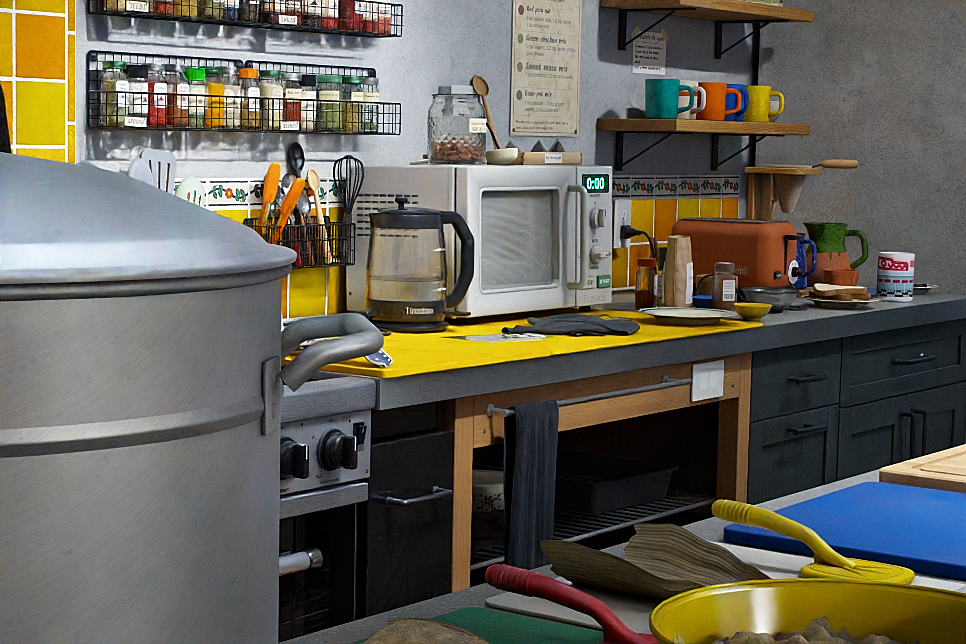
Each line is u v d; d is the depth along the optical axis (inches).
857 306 166.26
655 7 175.77
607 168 155.47
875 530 64.62
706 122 176.52
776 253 169.08
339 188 148.95
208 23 136.61
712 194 195.02
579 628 52.17
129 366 26.96
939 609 42.87
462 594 56.42
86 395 26.53
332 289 149.19
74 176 29.34
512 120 166.94
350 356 30.58
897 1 189.19
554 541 55.53
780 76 197.60
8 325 25.79
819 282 186.15
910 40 188.62
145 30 132.14
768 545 63.53
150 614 27.61
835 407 162.76
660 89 173.93
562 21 171.87
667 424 154.76
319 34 146.40
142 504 27.34
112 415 26.83
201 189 129.49
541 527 124.42
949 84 186.46
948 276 187.82
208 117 133.40
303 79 142.27
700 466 153.13
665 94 173.97
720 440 150.48
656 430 155.44
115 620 27.16
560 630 51.91
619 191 181.06
